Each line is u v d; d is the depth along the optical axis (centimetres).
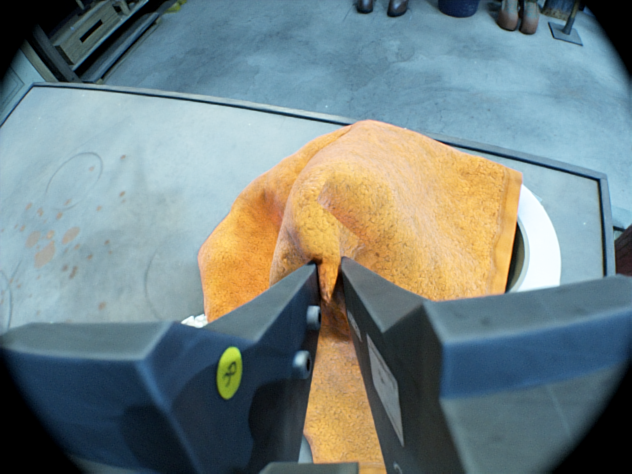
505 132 128.4
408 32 170.7
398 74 153.5
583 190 20.9
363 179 10.6
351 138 13.7
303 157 18.5
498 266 14.0
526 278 14.2
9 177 30.1
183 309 20.5
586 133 123.4
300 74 162.4
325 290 9.1
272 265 13.1
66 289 22.3
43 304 21.9
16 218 26.8
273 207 20.0
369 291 6.6
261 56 175.2
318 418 14.8
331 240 9.3
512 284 14.6
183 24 210.1
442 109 138.6
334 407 14.8
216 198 24.5
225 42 188.5
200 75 174.3
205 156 26.9
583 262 18.5
